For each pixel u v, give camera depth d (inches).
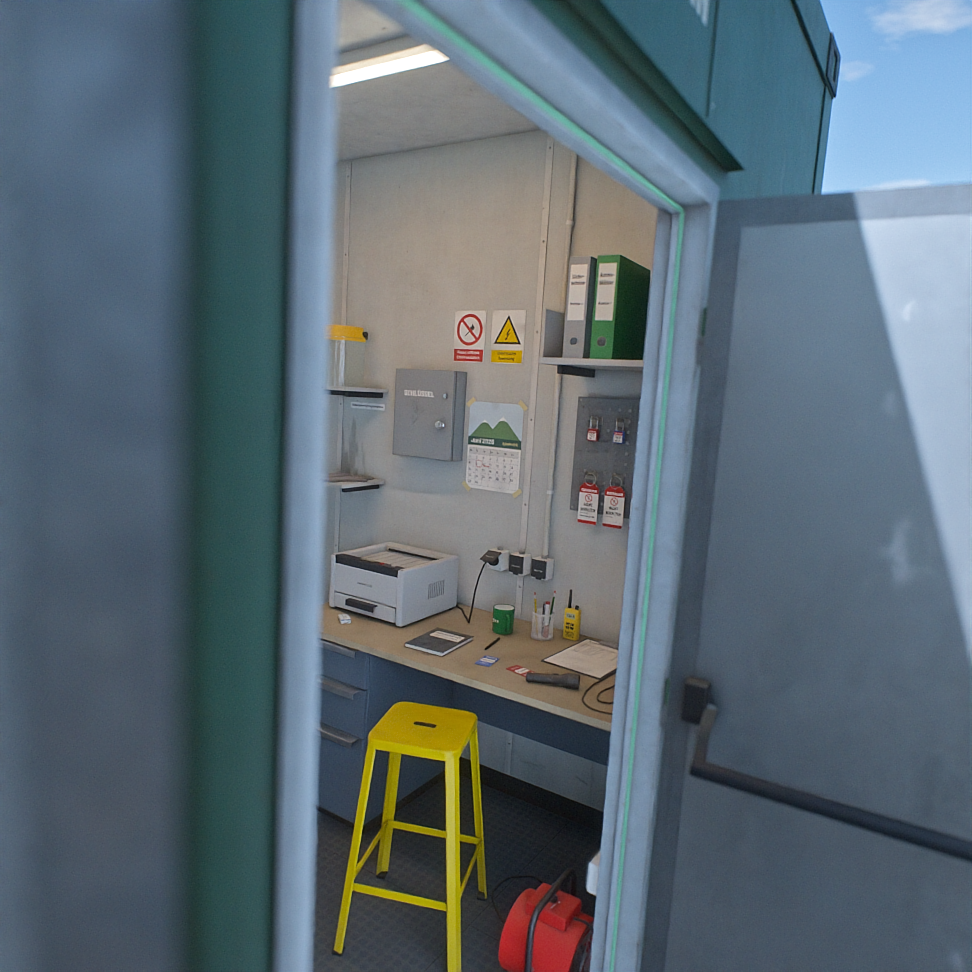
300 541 23.81
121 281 8.04
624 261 89.35
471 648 99.29
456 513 118.63
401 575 104.43
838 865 52.27
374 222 122.93
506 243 109.46
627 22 36.41
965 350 45.78
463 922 88.78
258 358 21.70
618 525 101.82
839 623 50.82
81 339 7.86
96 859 8.75
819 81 81.50
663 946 59.65
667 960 59.52
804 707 52.47
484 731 119.19
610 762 63.14
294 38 21.35
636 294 94.14
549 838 106.65
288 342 22.47
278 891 24.99
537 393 108.70
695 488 55.03
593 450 103.57
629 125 40.90
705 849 57.09
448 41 30.31
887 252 47.41
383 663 102.95
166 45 8.01
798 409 50.91
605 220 100.68
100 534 8.27
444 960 82.70
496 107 97.58
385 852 95.69
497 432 112.95
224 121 19.77
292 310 22.33
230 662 22.24
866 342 48.47
